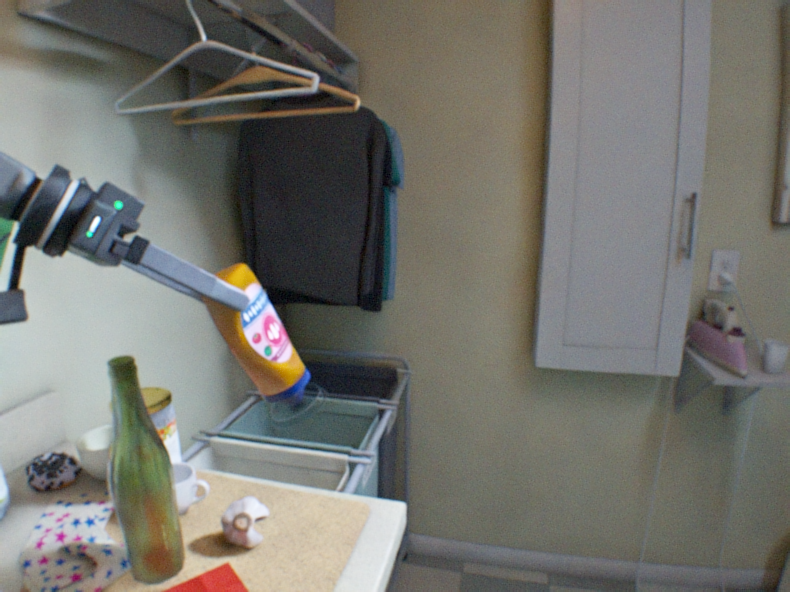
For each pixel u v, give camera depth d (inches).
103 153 34.19
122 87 35.35
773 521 54.99
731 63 46.11
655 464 57.51
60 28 29.10
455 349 60.85
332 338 64.91
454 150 55.58
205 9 37.04
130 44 34.66
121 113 30.99
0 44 25.01
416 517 67.81
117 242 13.70
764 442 53.45
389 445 56.30
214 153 48.23
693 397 54.65
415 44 54.02
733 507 56.03
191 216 45.26
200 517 23.75
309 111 34.88
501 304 58.13
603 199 48.12
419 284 60.17
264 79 35.16
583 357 51.80
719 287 51.20
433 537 67.70
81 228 12.85
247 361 17.17
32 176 12.70
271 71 34.87
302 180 45.43
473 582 63.00
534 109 52.42
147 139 38.67
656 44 43.59
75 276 32.51
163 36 38.16
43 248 13.26
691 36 42.32
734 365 43.05
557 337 52.04
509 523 64.33
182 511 23.74
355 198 43.93
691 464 56.34
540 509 62.73
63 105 30.24
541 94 51.89
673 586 59.69
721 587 58.12
